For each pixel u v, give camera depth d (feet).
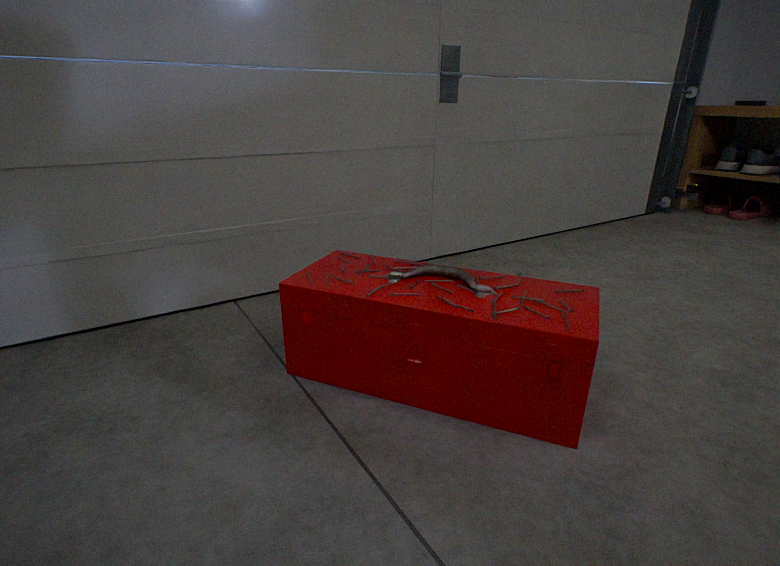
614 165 5.956
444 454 2.195
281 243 3.847
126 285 3.314
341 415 2.457
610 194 6.115
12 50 2.605
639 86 5.708
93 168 2.985
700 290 4.105
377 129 3.982
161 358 2.973
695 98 6.234
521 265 4.686
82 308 3.210
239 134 3.394
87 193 3.011
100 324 3.305
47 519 1.838
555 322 2.160
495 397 2.303
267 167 3.582
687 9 5.725
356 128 3.874
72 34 2.720
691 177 6.935
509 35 4.408
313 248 4.021
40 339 3.146
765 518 1.871
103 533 1.781
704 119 6.602
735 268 4.645
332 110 3.713
